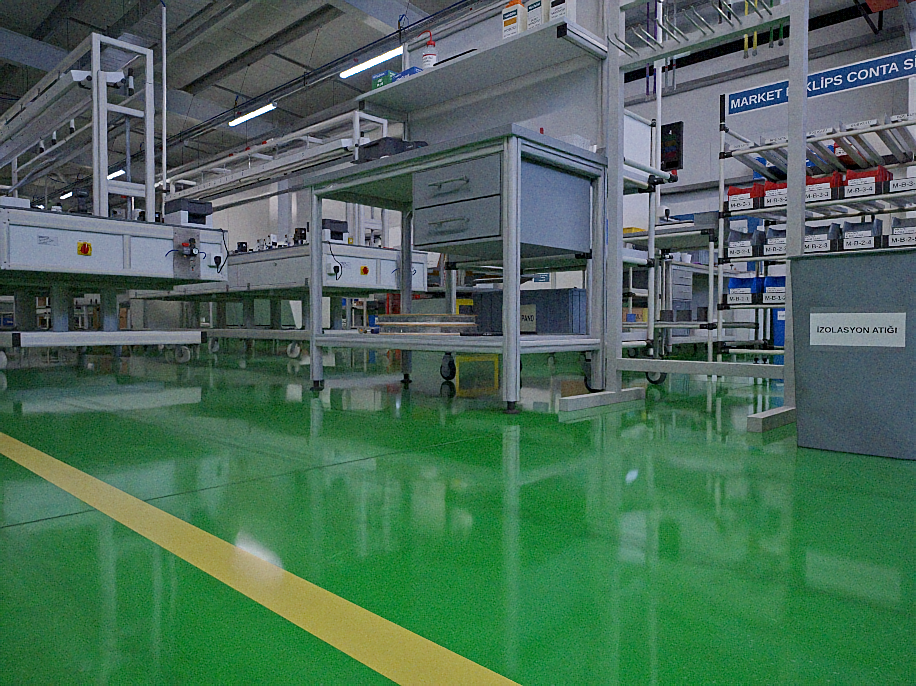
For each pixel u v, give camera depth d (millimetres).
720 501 1035
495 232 2066
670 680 514
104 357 5356
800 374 1491
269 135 12658
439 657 549
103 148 3879
